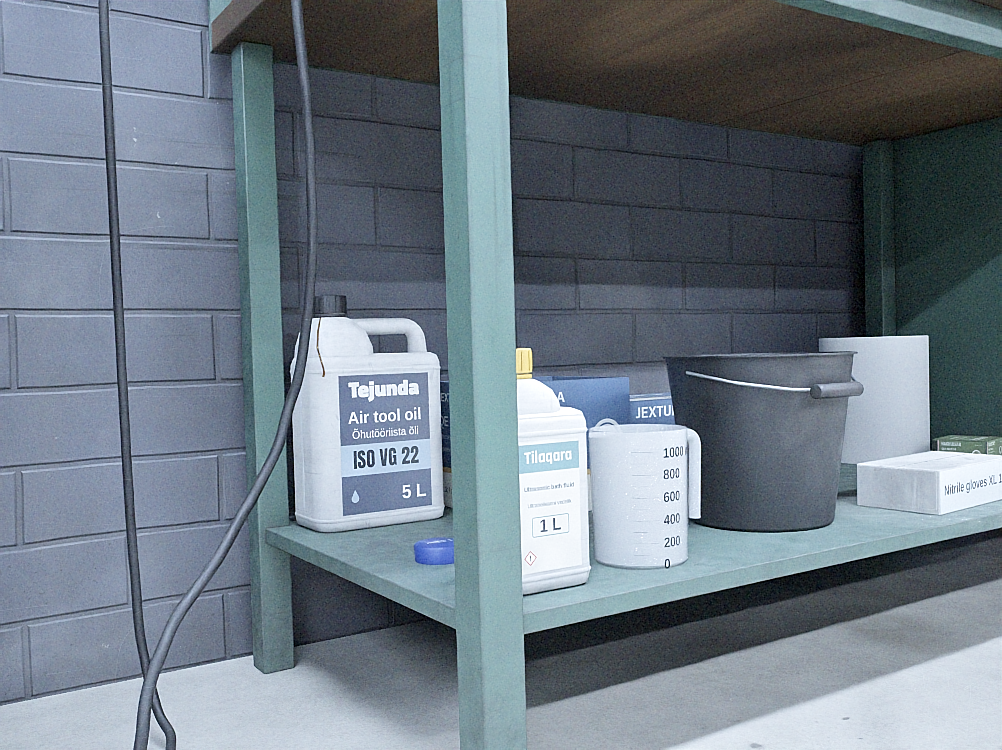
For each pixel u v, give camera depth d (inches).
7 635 47.90
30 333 48.33
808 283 80.41
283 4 45.38
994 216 73.43
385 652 54.57
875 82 62.08
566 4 46.44
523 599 35.20
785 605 61.96
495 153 32.10
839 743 40.47
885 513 50.54
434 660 52.90
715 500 47.25
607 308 68.65
